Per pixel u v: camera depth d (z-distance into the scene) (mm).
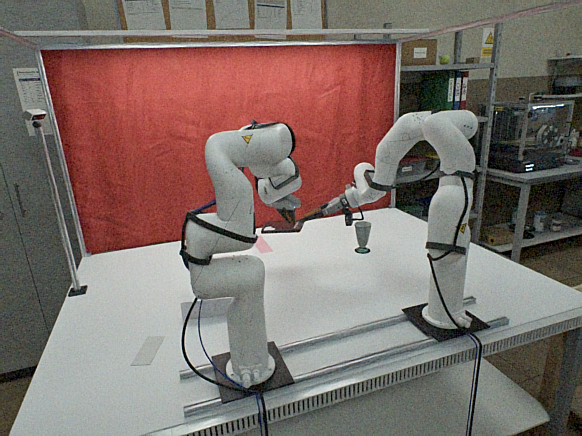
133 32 1456
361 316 1254
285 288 1456
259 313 922
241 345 931
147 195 1887
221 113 1883
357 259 1667
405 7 2737
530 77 3280
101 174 1798
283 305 1342
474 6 2915
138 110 1765
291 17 2489
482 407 1530
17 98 1772
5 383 2140
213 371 1039
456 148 979
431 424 1466
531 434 1669
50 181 1366
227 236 847
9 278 1972
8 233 1914
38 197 1913
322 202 2198
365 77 2075
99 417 911
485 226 3594
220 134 880
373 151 2216
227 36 2395
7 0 1664
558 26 3227
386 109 2163
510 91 3251
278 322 1246
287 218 1489
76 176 1757
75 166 1744
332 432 1454
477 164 3150
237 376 966
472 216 2971
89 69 1664
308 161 2108
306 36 2554
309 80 1980
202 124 1877
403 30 1796
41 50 1591
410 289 1403
